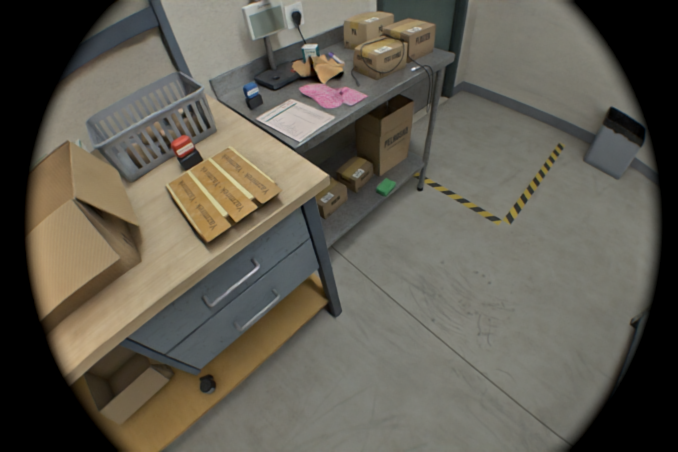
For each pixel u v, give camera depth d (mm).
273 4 860
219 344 713
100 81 709
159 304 460
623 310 1127
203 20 824
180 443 978
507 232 1467
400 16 1510
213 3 813
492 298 1254
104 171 517
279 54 1070
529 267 1329
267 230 610
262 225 543
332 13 1140
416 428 973
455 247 1440
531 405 967
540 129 2002
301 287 1169
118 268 475
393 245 1480
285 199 571
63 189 516
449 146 1944
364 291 1334
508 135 1978
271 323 1084
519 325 1165
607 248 1339
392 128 1312
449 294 1288
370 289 1338
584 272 1276
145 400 861
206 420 1034
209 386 917
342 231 1285
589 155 1696
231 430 1009
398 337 1190
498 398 1001
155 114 601
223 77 968
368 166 1415
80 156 472
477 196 1640
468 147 1923
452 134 2027
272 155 666
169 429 860
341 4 1142
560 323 1144
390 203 1663
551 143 1893
